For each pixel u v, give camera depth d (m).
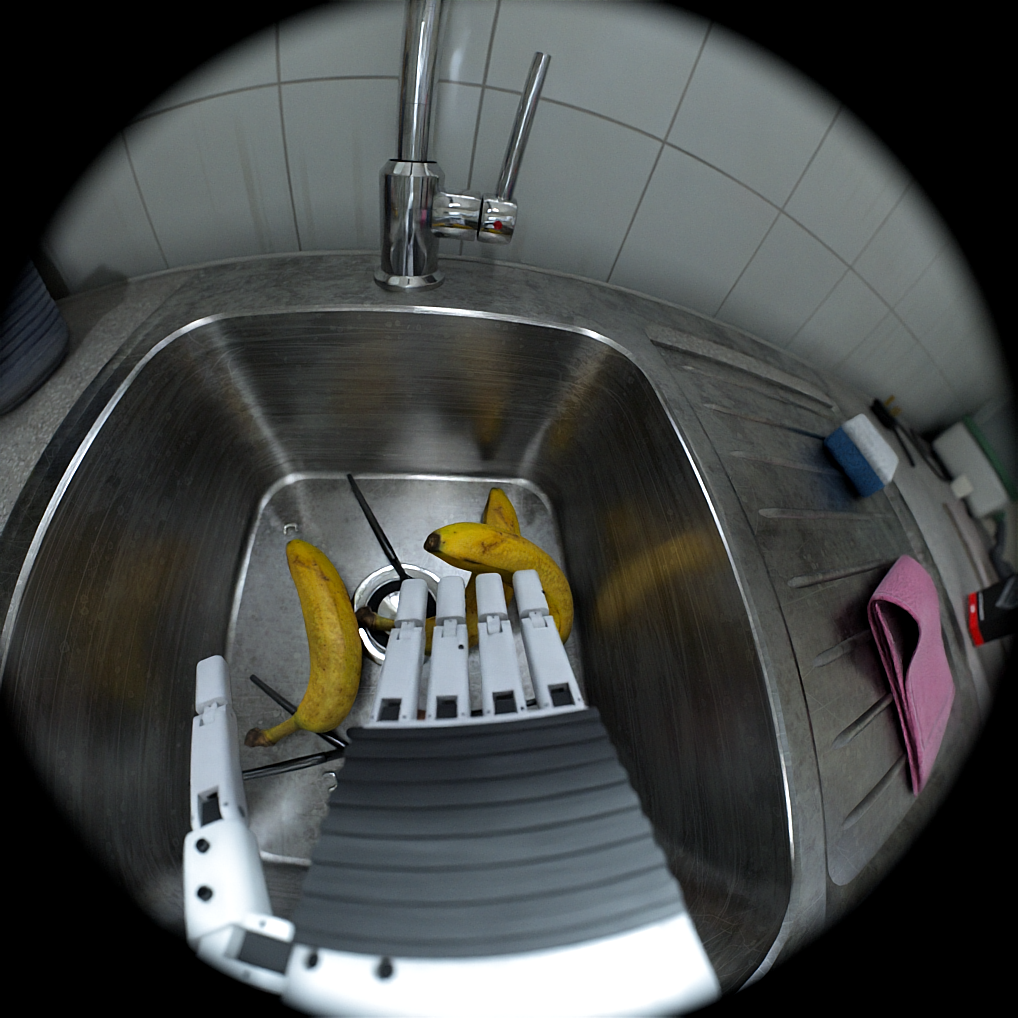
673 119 0.141
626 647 0.206
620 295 0.259
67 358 0.122
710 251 0.238
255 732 0.177
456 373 0.232
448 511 0.313
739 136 0.141
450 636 0.135
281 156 0.148
